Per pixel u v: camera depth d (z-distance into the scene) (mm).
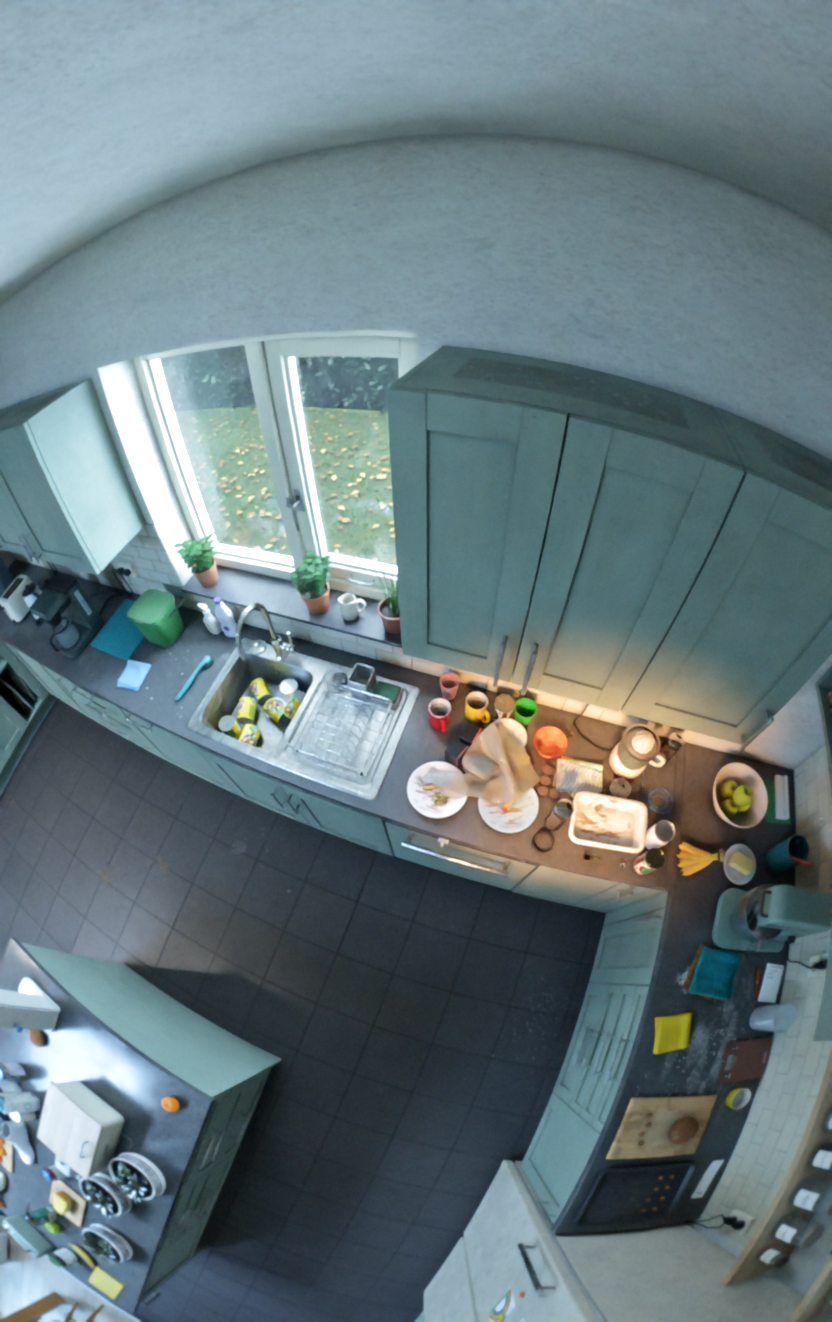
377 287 765
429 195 557
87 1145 505
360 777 1589
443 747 1674
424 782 1586
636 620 890
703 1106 780
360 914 2096
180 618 1977
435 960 1955
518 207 541
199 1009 1705
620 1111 848
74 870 2077
